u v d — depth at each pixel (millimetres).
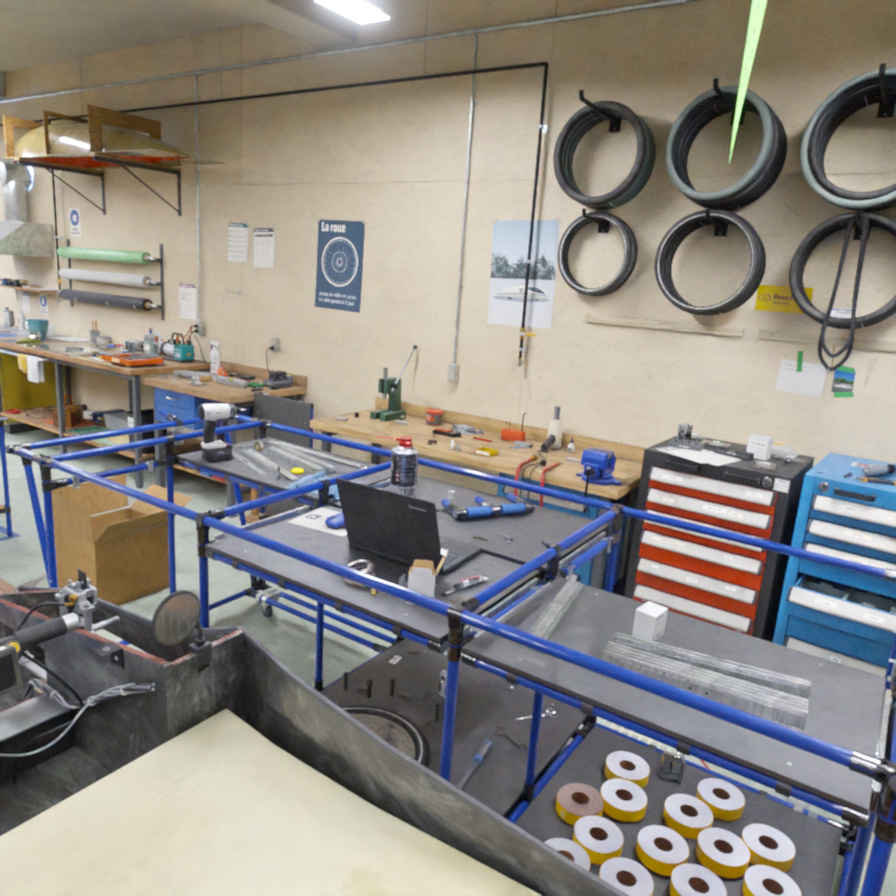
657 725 1362
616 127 3639
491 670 1568
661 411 3748
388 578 1930
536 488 2598
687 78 3419
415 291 4505
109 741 1135
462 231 4213
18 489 5139
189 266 5694
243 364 5521
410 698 2674
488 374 4302
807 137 2877
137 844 818
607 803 2142
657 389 3741
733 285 3452
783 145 3151
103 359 5330
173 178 5632
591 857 1960
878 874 1185
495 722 2564
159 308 5935
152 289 6010
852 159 3101
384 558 2062
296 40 4718
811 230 3231
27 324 6410
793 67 3169
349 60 4505
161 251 5843
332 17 4252
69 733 1186
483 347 4292
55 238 6607
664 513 3260
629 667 1507
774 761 1278
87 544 3407
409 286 4525
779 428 3439
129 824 853
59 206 6591
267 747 1000
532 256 4017
